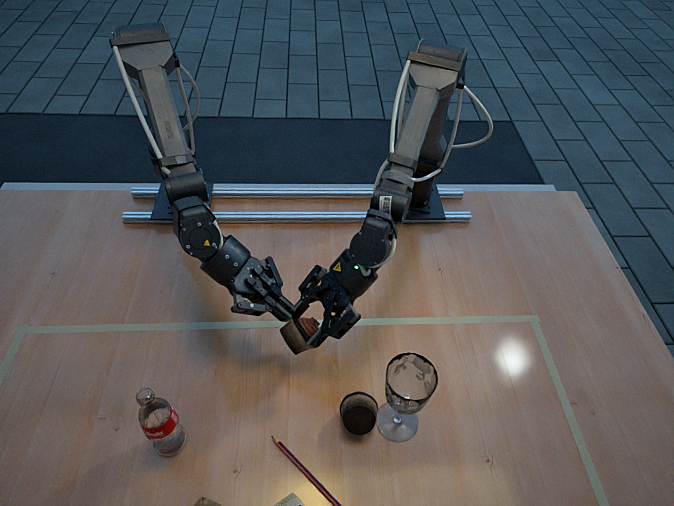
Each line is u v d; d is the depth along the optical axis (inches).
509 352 37.26
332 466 30.91
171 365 35.06
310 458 31.17
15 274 39.86
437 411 33.75
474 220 47.08
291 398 33.83
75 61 127.09
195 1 156.69
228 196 47.12
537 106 123.68
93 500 28.94
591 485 30.98
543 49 146.07
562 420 33.79
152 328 37.05
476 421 33.41
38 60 126.12
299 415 33.04
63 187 47.39
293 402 33.64
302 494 29.71
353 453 31.52
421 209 45.98
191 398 33.47
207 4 155.63
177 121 30.60
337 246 43.82
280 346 36.57
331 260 42.65
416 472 30.93
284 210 46.65
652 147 113.73
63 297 38.57
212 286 40.05
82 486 29.42
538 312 39.98
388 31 149.20
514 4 168.84
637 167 108.13
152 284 39.88
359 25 151.04
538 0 172.40
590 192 101.39
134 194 46.26
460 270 42.63
